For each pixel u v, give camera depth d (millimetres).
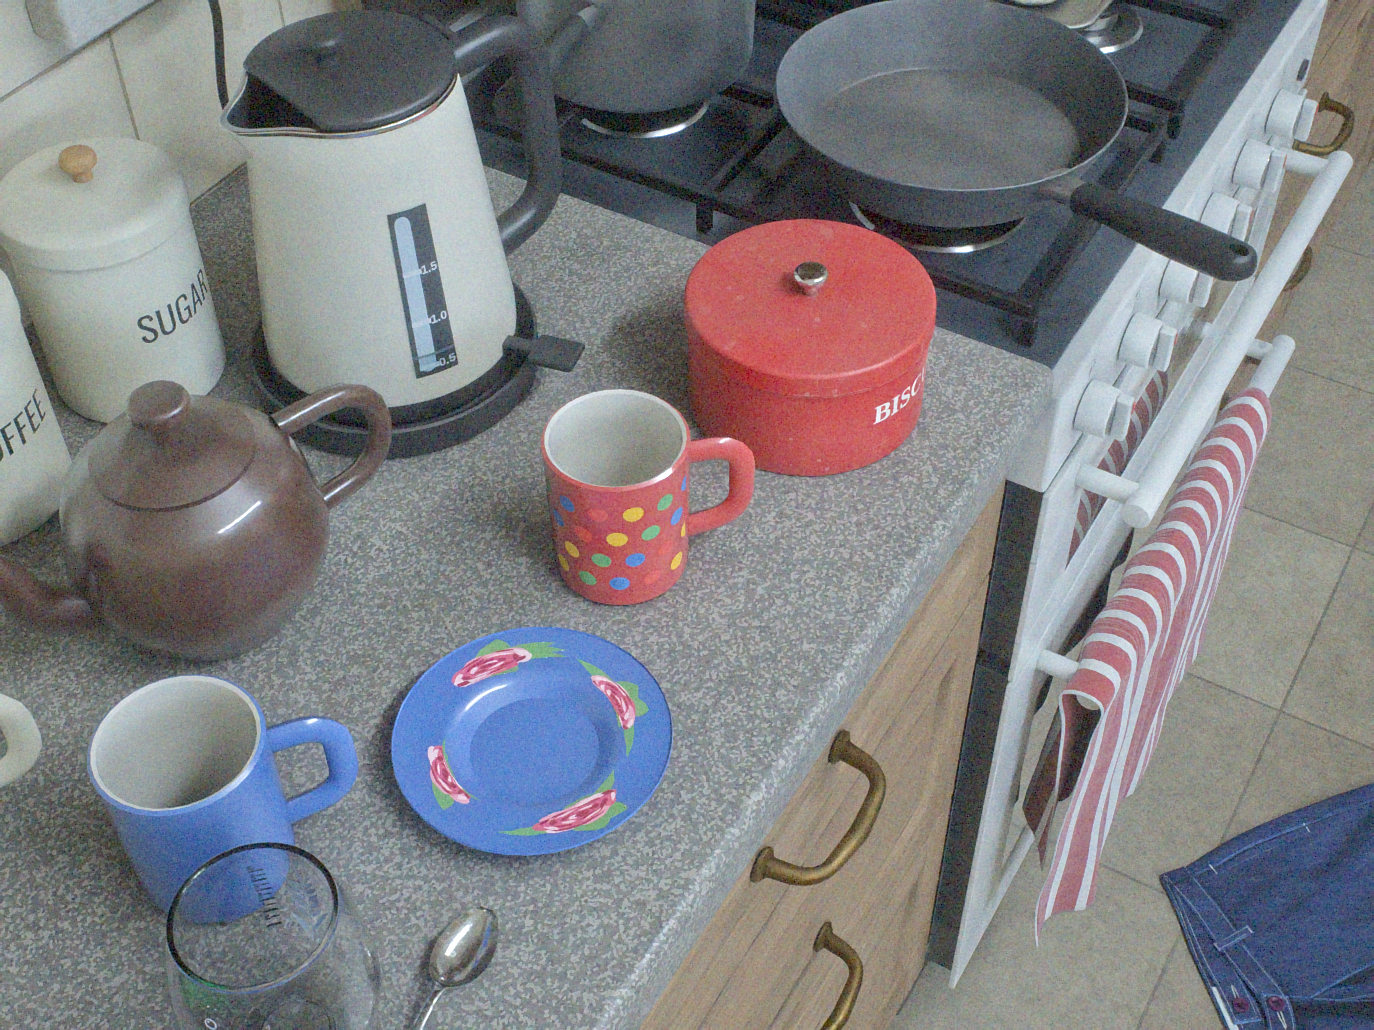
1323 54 1766
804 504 1033
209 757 863
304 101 938
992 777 1437
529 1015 806
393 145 943
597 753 901
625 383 1108
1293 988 1803
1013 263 1227
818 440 1026
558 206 1239
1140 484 1243
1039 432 1163
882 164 1233
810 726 923
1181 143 1328
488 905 846
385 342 1015
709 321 1021
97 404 1072
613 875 857
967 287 1158
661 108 1283
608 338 1139
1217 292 1526
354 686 940
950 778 1427
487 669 926
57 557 1006
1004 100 1289
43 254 987
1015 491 1231
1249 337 1357
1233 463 1555
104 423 1084
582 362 1122
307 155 940
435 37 982
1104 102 1236
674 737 915
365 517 1027
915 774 1302
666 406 952
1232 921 1858
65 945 832
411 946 831
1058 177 1148
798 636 963
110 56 1122
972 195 1141
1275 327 2283
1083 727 1563
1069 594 1423
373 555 1006
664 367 1119
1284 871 1900
